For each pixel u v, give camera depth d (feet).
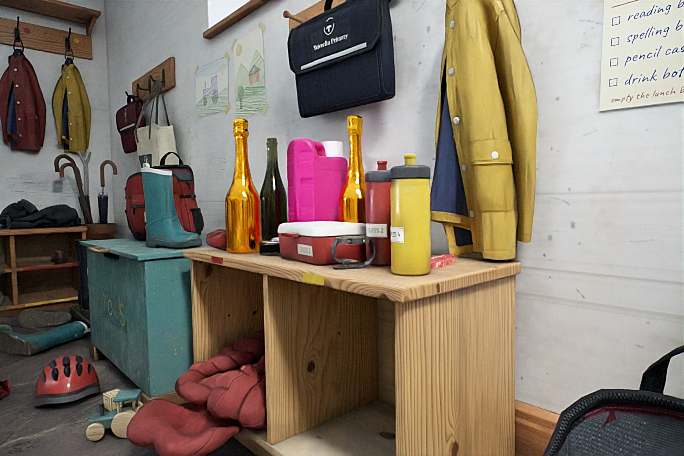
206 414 3.403
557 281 2.736
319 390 3.356
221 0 6.170
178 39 6.835
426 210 2.344
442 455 2.358
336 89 3.825
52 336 6.009
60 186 9.283
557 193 2.710
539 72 2.755
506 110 2.774
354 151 3.497
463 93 2.779
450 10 2.896
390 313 3.655
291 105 4.720
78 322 6.462
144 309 4.020
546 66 2.722
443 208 2.981
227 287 4.149
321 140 4.374
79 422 3.994
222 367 3.714
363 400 3.678
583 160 2.591
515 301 2.853
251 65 5.263
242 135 3.535
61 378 4.239
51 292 8.937
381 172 2.680
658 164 2.320
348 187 3.468
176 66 6.944
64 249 9.284
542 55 2.737
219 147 5.997
